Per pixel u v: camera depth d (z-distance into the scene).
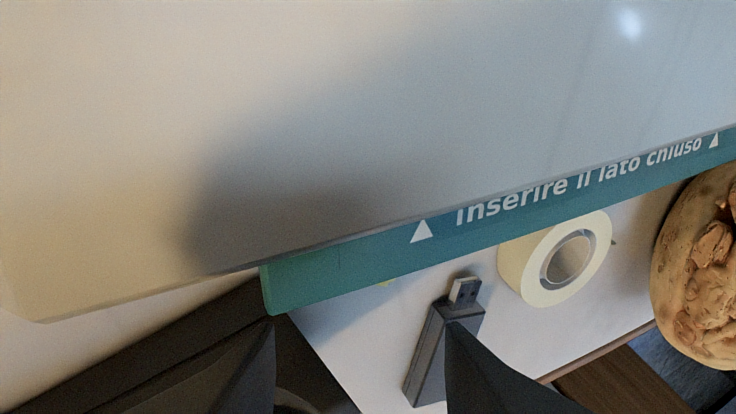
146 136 0.079
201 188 0.087
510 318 0.301
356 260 0.169
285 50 0.081
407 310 0.261
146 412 0.081
